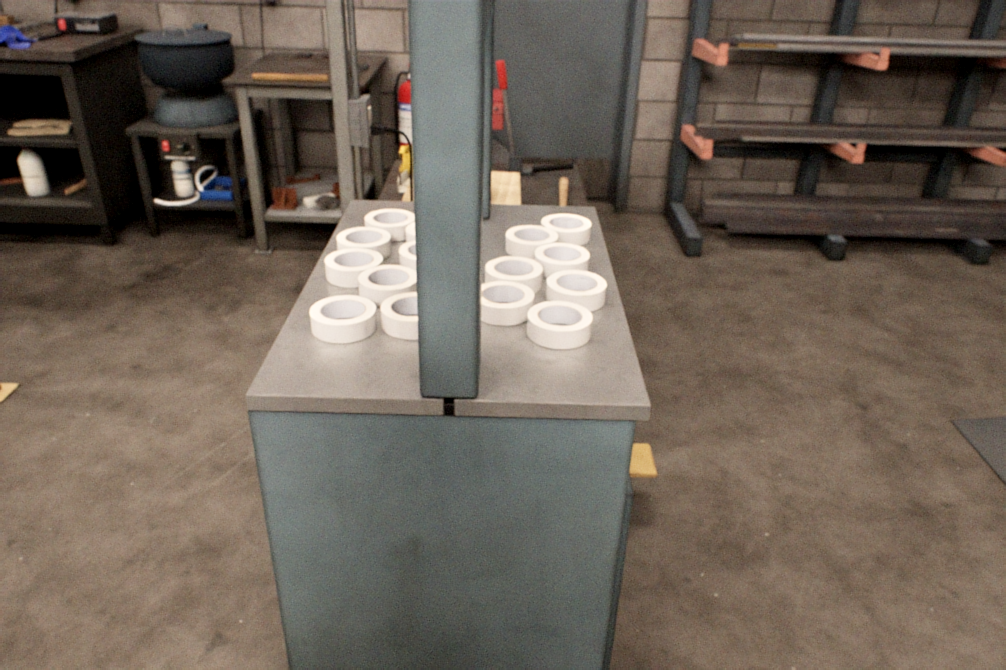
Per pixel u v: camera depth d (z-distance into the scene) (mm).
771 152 4120
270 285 3393
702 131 3793
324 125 4129
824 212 3908
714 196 4143
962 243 3899
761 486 2293
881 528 2150
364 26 3887
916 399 2733
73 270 3471
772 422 2584
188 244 3768
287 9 3851
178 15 3868
